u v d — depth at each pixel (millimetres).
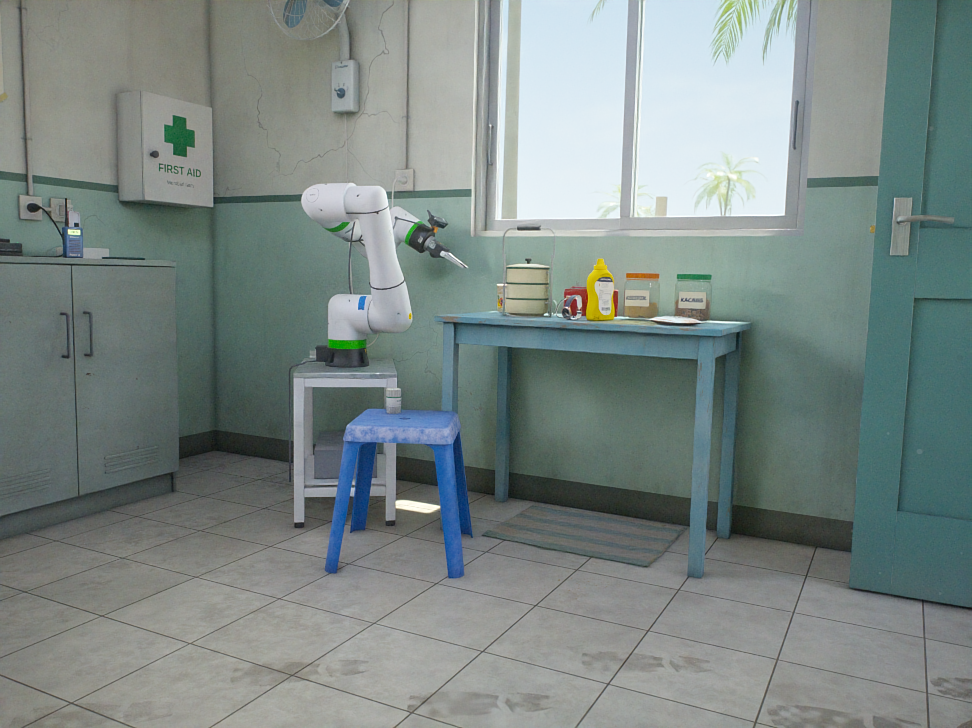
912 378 2178
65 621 1969
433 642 1900
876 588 2249
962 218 2096
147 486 3023
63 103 3050
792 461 2660
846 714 1624
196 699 1626
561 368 3005
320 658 1810
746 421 2716
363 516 2707
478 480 3208
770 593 2243
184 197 3392
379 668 1770
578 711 1613
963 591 2159
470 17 3052
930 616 2112
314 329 3518
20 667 1739
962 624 2066
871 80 2460
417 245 3022
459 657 1829
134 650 1828
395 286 2721
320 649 1853
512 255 3057
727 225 2726
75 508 2763
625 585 2278
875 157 2473
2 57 2836
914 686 1743
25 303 2524
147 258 3434
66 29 3040
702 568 2350
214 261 3752
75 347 2687
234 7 3568
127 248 3343
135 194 3242
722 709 1632
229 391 3778
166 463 3057
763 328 2665
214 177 3707
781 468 2677
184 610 2047
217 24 3621
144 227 3410
